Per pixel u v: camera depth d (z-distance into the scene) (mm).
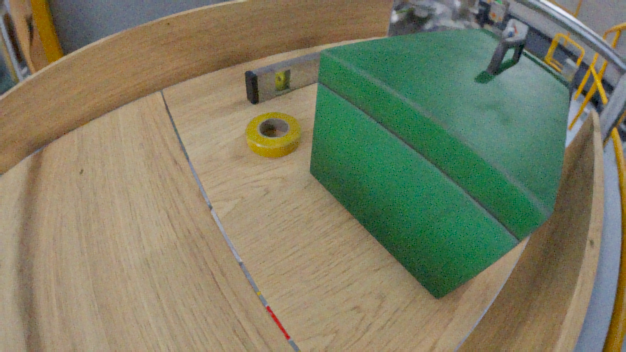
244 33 448
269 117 342
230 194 279
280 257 235
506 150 129
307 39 542
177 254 226
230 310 197
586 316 513
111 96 362
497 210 128
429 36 260
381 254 242
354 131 208
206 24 391
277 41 503
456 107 153
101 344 151
